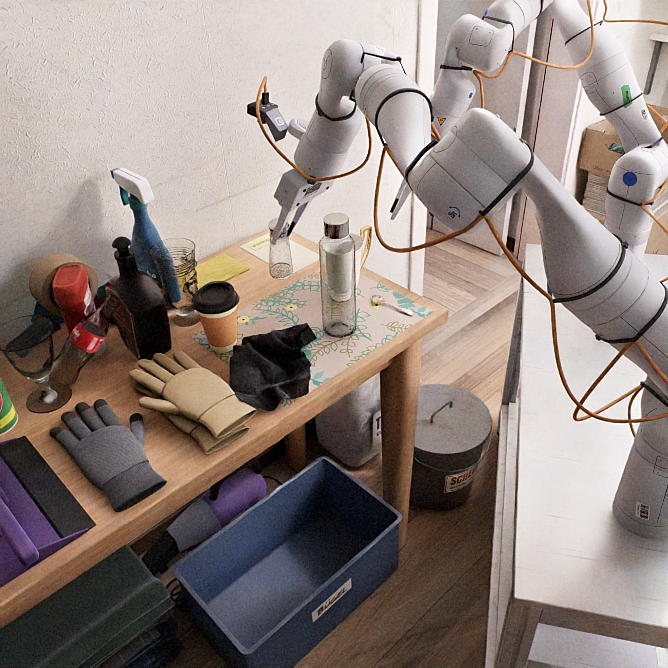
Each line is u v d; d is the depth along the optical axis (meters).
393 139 0.737
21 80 1.075
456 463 1.687
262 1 1.321
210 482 1.087
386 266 1.992
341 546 1.740
